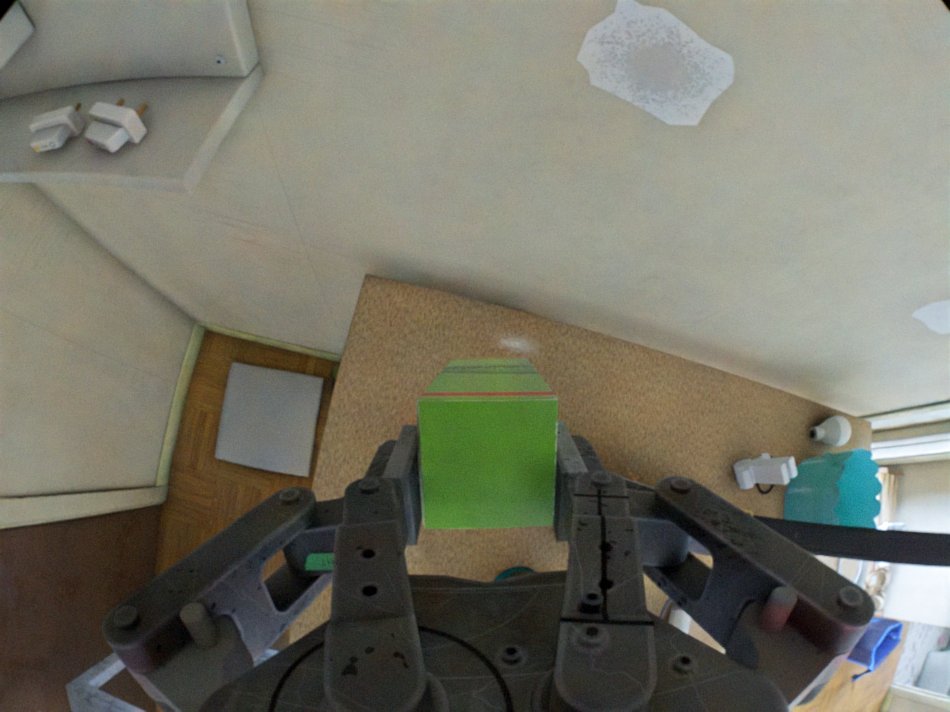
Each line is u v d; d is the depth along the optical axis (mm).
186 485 1041
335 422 468
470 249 461
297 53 214
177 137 196
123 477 791
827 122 173
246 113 273
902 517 1180
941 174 148
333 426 467
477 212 388
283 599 79
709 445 562
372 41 206
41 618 419
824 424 599
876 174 187
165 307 896
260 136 304
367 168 342
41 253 422
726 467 562
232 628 56
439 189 361
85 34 137
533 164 306
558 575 67
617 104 227
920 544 144
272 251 544
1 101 161
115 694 616
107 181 188
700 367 585
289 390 1149
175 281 744
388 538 68
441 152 310
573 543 65
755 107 190
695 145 240
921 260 235
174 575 58
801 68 147
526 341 534
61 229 457
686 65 180
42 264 431
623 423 540
